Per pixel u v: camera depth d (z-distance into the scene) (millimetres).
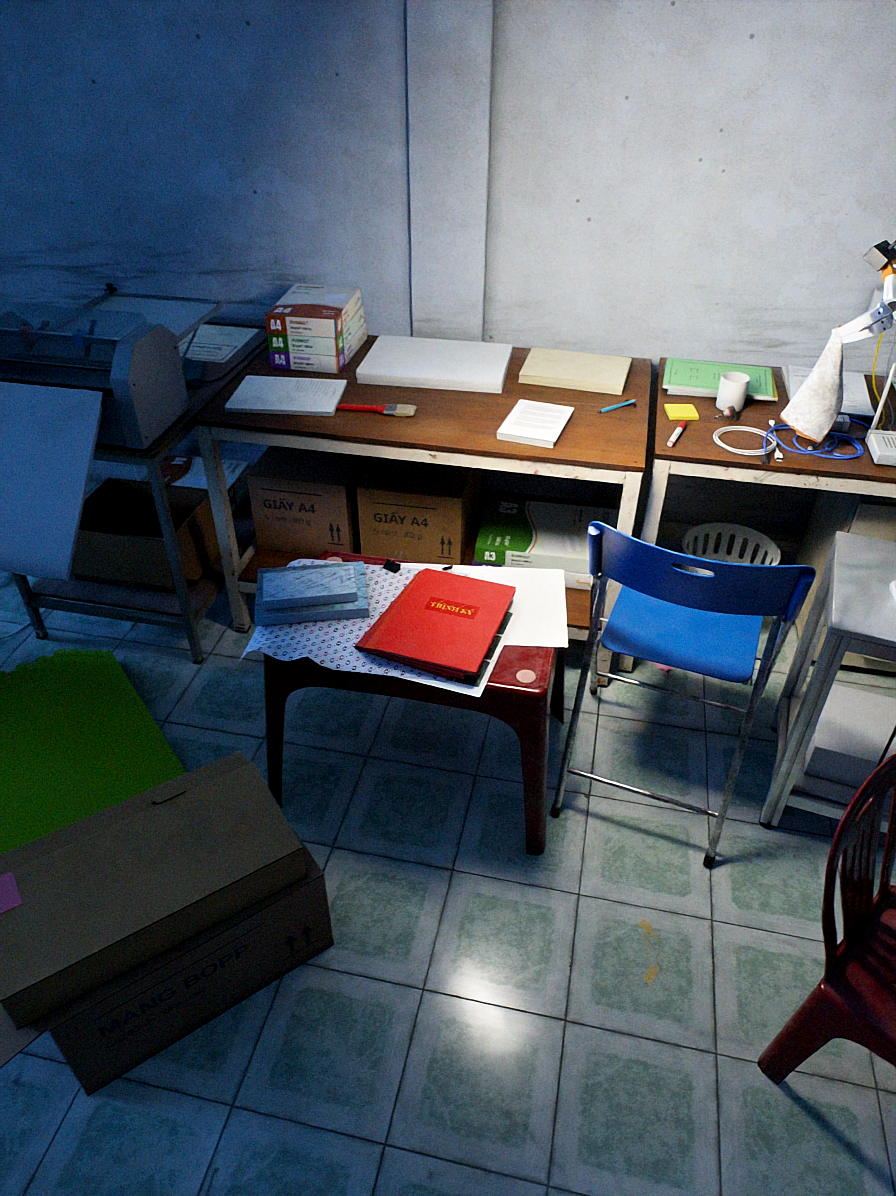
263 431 2227
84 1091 1599
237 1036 1704
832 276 2415
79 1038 1510
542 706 1797
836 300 2451
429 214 2516
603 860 2036
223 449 3235
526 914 1921
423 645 1832
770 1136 1563
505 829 2107
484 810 2153
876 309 1836
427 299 2671
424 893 1963
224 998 1716
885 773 1438
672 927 1897
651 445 2744
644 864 2027
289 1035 1706
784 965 1826
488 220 2528
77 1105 1602
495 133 2384
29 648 2646
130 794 2115
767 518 2912
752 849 2062
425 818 2133
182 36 2410
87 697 2389
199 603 2551
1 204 2834
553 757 2295
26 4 2449
